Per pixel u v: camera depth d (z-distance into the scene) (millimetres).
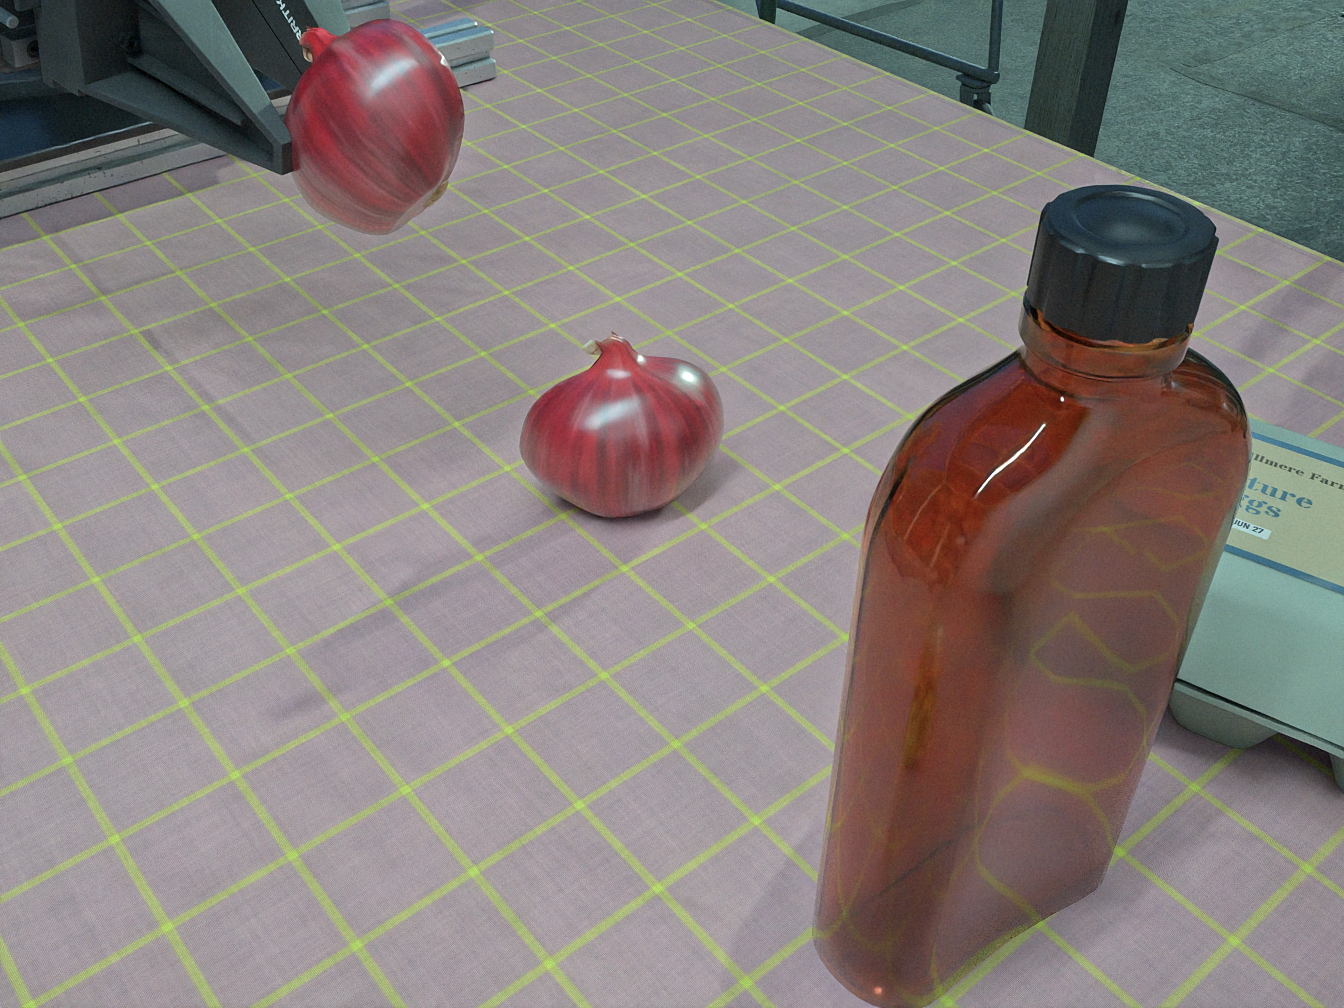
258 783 409
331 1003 353
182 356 591
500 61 858
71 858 387
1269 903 380
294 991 356
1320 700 377
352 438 545
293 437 545
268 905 376
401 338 604
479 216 695
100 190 713
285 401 565
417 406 563
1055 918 375
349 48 406
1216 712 406
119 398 565
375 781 410
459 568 485
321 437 546
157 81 442
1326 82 3117
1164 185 2694
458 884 382
